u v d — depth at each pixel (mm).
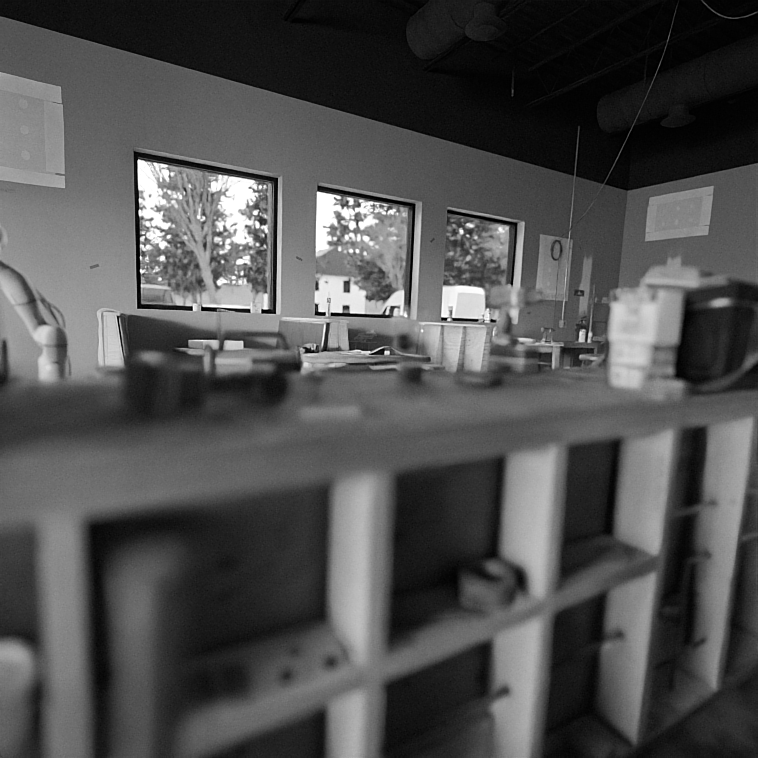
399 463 744
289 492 810
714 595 1437
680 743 1304
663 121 5480
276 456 611
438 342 5854
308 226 5296
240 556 780
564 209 7289
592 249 7728
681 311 1193
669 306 1173
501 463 1052
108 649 697
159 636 290
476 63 6146
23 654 583
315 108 5170
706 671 1463
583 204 7488
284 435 626
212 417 715
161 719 297
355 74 5349
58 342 1949
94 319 4387
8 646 596
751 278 6532
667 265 7475
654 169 7603
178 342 4773
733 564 1392
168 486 576
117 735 622
